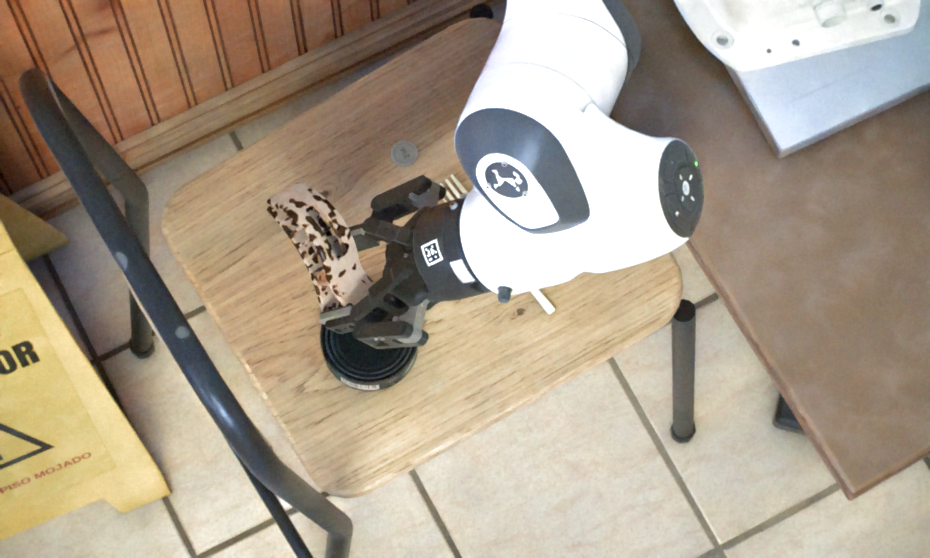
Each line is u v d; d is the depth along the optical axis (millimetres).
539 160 1488
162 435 2368
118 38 2170
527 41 1530
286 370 1920
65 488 2247
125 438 2216
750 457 2362
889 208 1665
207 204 1968
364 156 1982
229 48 2319
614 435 2369
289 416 1907
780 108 1672
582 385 2386
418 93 2001
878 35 1682
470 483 2352
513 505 2345
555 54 1518
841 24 1684
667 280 1946
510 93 1496
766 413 2377
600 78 1531
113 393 2384
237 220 1963
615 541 2333
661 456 2362
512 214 1530
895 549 2330
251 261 1951
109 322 2407
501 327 1932
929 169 1675
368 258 1952
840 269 1650
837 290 1645
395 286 1686
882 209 1665
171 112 2392
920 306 1641
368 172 1977
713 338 2403
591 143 1499
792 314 1639
